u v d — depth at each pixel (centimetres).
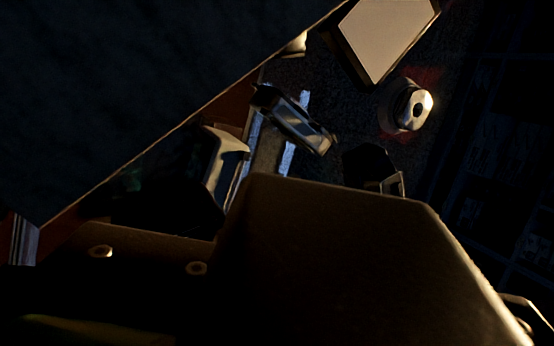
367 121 156.5
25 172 5.1
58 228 64.8
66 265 5.4
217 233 7.7
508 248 162.4
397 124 29.7
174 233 16.8
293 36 5.7
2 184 5.0
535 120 159.1
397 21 25.9
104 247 5.9
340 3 5.8
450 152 178.7
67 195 5.4
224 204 42.9
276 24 5.6
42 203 5.3
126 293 5.1
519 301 6.6
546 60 143.5
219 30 5.3
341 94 144.2
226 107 73.6
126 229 6.5
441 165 179.3
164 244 6.2
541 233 146.8
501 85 160.7
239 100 74.5
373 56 25.9
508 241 165.9
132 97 5.2
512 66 157.1
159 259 5.9
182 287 5.4
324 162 151.7
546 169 156.6
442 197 180.6
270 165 138.1
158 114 5.4
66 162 5.2
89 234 6.1
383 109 29.5
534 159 153.1
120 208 20.5
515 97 154.3
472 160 166.4
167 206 19.6
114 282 5.2
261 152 134.0
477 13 169.7
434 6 27.3
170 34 5.1
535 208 138.5
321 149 24.2
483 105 165.5
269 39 5.6
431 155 187.6
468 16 167.2
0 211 58.7
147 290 5.2
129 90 5.2
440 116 181.2
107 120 5.2
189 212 18.5
